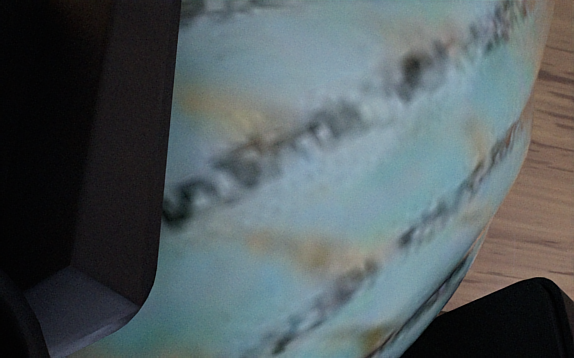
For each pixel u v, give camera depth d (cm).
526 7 10.5
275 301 8.1
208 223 7.9
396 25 8.9
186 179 8.0
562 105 18.1
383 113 8.5
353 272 8.3
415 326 9.4
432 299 9.5
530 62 10.3
